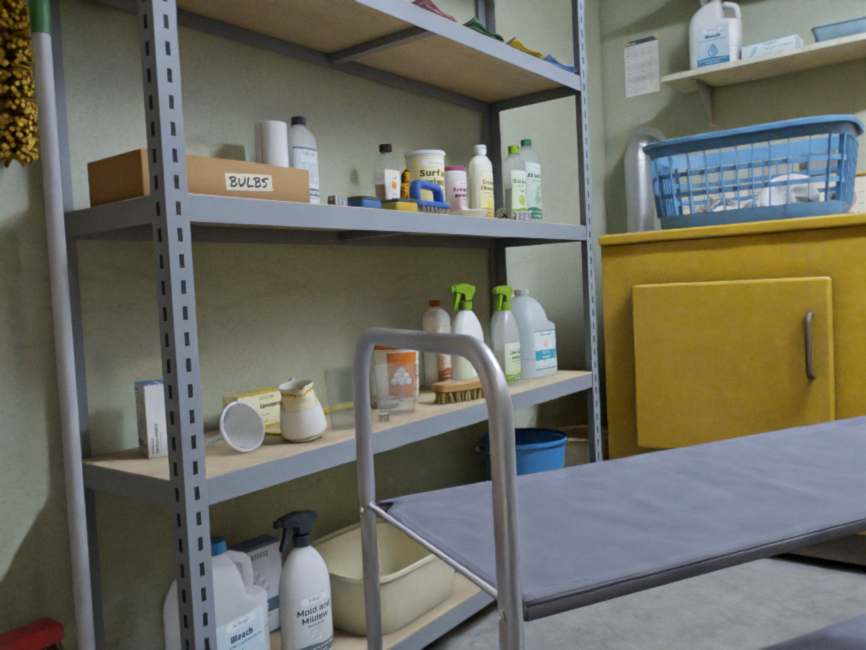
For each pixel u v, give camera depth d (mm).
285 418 1335
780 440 925
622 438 2271
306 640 1377
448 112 2198
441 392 1697
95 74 1342
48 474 1269
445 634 1700
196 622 1095
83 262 1321
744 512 655
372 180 1930
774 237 1970
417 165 1878
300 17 1541
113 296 1365
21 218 1239
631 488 748
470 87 2148
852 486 715
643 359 2176
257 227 1595
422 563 1543
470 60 1892
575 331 2834
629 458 848
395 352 1762
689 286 2080
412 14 1516
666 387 2140
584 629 1691
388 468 1968
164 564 1442
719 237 2057
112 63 1368
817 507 658
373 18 1567
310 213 1287
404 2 1496
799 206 1986
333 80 1821
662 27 2880
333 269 1814
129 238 1373
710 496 707
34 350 1253
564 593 491
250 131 1618
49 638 1169
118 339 1372
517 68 1983
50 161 1064
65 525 1291
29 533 1243
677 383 2119
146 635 1410
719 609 1757
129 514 1385
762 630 1644
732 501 688
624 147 3006
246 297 1605
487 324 2352
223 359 1556
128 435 1386
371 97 1930
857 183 2330
